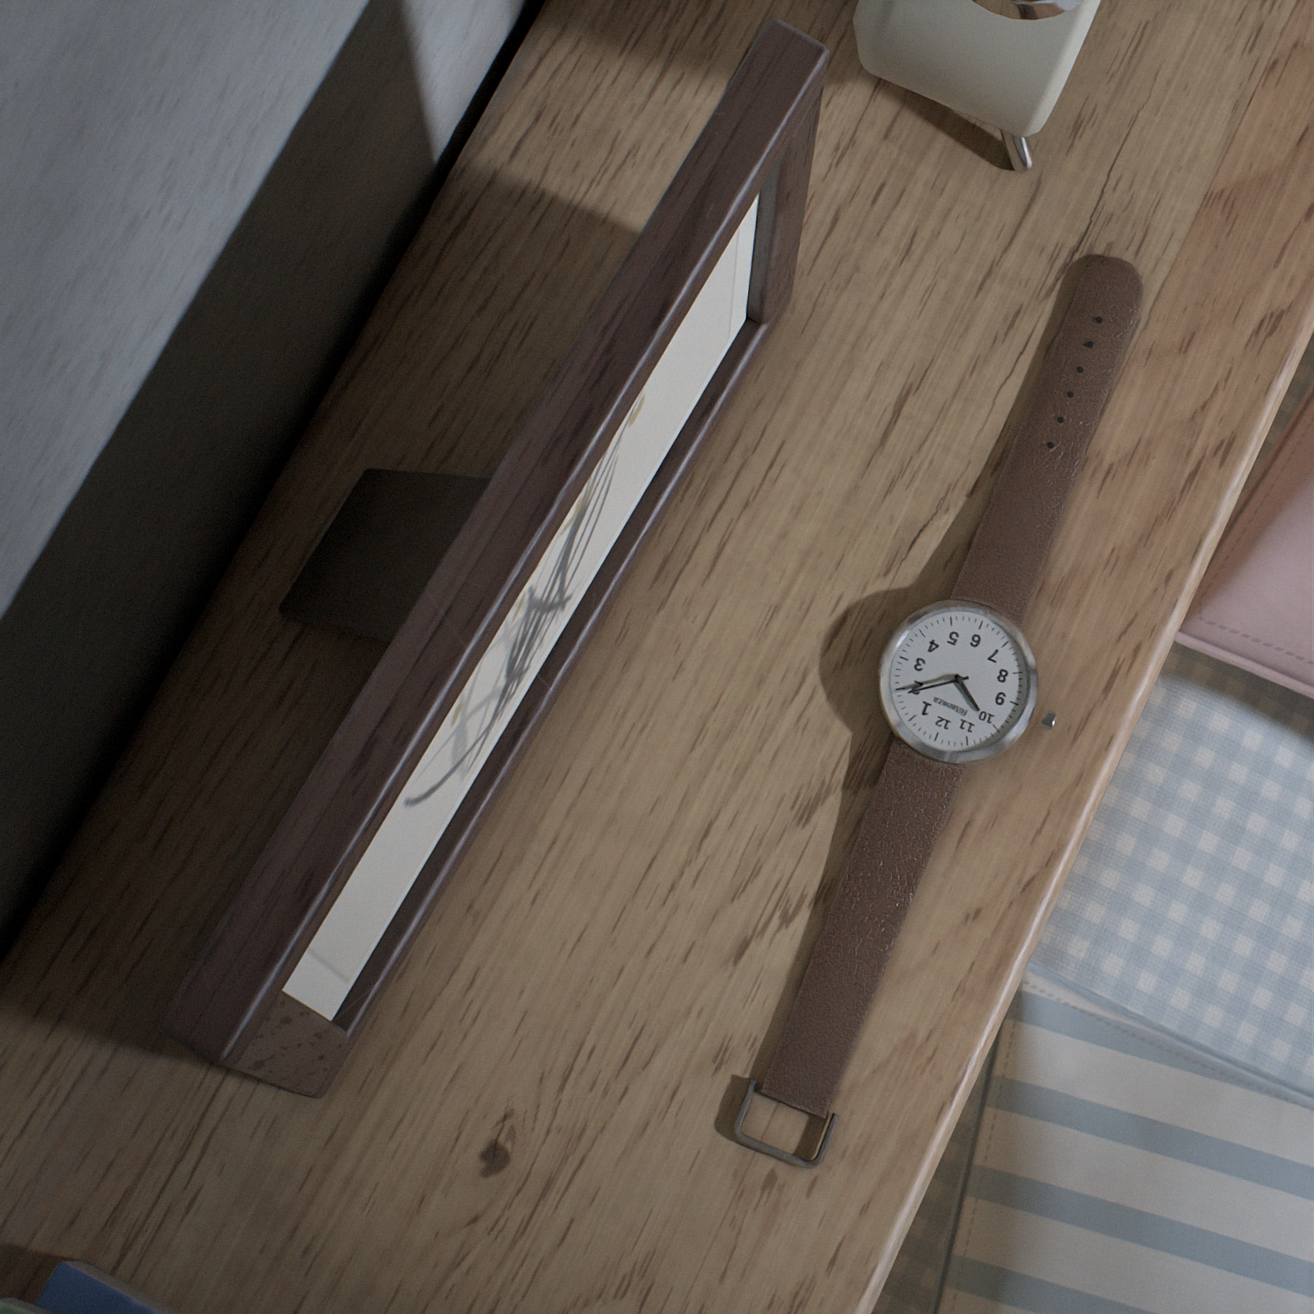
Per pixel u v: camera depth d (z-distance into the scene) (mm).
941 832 698
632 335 549
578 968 677
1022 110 671
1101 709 711
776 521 709
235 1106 657
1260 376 738
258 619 683
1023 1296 1094
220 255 583
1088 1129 1118
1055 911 1223
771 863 689
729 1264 667
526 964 675
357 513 681
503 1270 659
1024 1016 1140
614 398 546
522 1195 663
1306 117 757
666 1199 668
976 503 718
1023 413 726
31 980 656
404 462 697
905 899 689
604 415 545
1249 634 1190
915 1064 684
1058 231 738
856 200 731
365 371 701
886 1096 681
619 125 725
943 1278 1121
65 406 535
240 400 647
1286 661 1193
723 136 561
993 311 731
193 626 702
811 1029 679
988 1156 1125
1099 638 716
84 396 542
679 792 690
